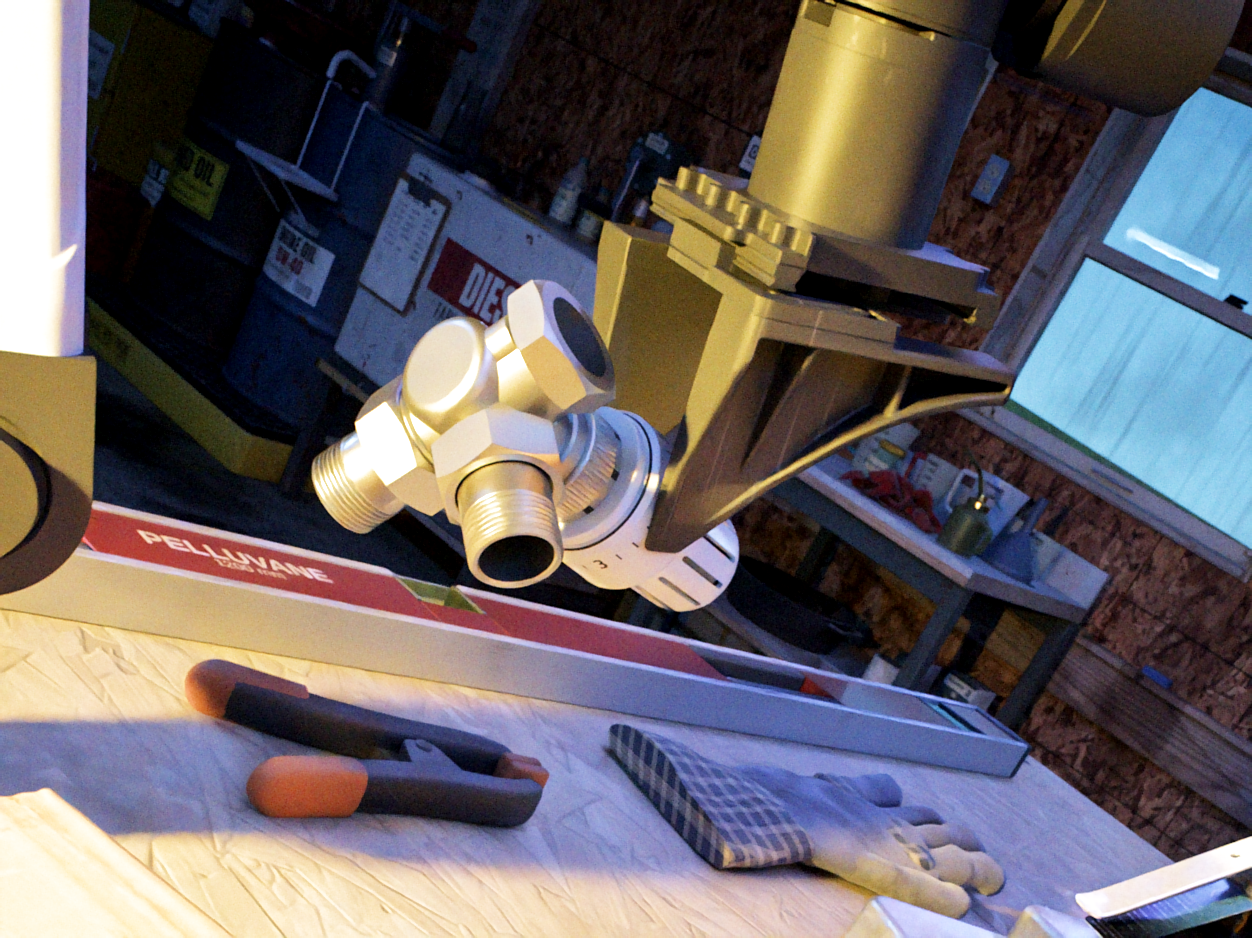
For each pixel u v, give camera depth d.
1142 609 3.728
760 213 0.449
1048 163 3.862
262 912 0.525
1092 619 3.803
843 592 4.227
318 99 4.637
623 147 4.675
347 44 4.664
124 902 0.318
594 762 0.816
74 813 0.338
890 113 0.438
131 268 5.345
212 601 0.687
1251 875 0.567
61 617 0.646
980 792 1.181
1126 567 3.750
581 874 0.682
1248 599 3.577
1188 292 3.754
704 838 0.771
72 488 0.411
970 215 3.990
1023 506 3.909
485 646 0.809
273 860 0.559
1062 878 1.080
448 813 0.654
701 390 0.453
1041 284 3.959
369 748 0.664
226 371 4.684
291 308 4.484
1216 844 3.626
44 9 0.361
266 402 4.581
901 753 1.139
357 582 0.782
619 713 0.909
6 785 0.515
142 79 5.234
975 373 0.472
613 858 0.716
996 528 3.664
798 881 0.811
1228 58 3.611
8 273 0.381
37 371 0.393
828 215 0.453
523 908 0.625
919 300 0.499
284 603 0.712
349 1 5.404
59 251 0.385
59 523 0.414
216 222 4.756
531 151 4.898
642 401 0.517
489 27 4.920
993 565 3.425
